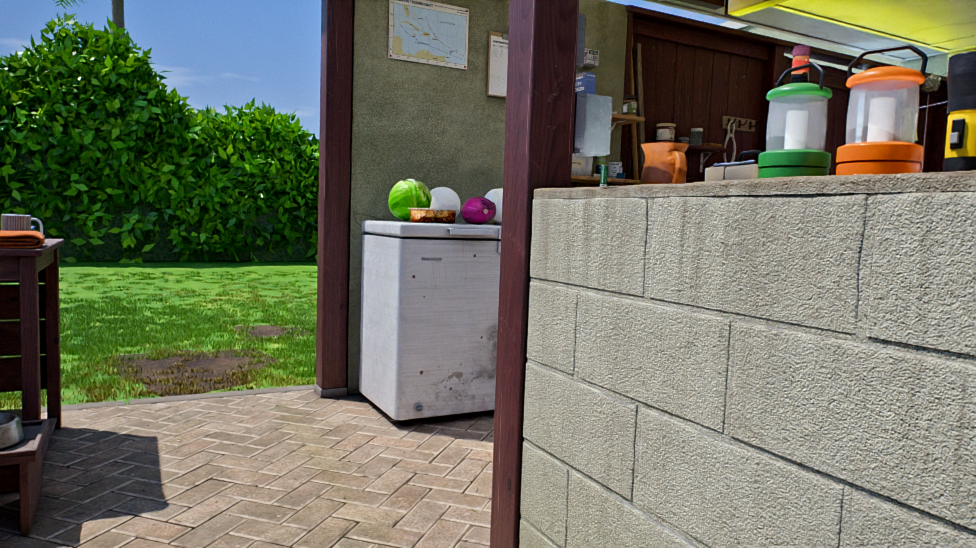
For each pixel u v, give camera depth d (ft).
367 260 10.088
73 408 9.587
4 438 5.895
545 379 4.859
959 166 2.933
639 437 3.970
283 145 38.857
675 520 3.704
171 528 6.090
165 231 36.210
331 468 7.661
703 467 3.517
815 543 2.937
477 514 6.610
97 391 10.456
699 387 3.535
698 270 3.538
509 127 5.222
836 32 16.463
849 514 2.804
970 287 2.382
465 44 11.220
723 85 14.372
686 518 3.629
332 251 10.440
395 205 9.476
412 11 10.747
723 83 14.367
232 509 6.527
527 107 4.982
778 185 3.089
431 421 9.564
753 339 3.219
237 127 37.875
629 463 4.040
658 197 3.812
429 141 11.098
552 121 5.037
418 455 8.181
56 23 35.578
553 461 4.778
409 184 9.497
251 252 37.985
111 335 14.827
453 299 9.303
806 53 4.184
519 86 5.083
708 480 3.487
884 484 2.660
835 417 2.844
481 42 11.368
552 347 4.780
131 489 6.893
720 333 3.407
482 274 9.477
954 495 2.433
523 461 5.147
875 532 2.698
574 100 5.113
